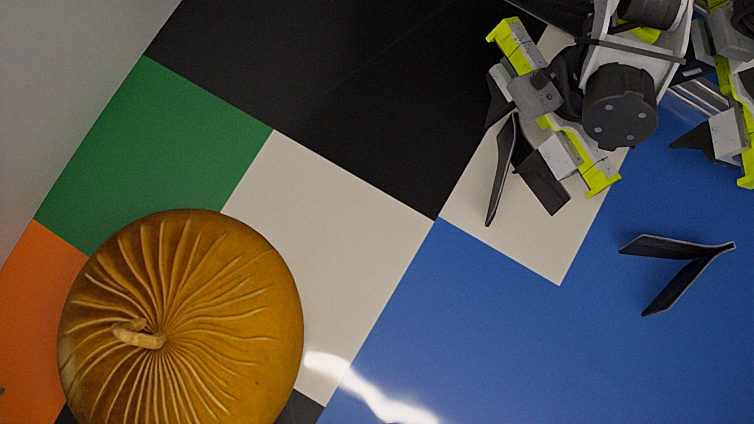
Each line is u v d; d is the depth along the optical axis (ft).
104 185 2.746
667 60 1.887
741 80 1.979
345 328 2.655
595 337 2.669
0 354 2.593
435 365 2.635
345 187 2.768
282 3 2.927
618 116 1.979
